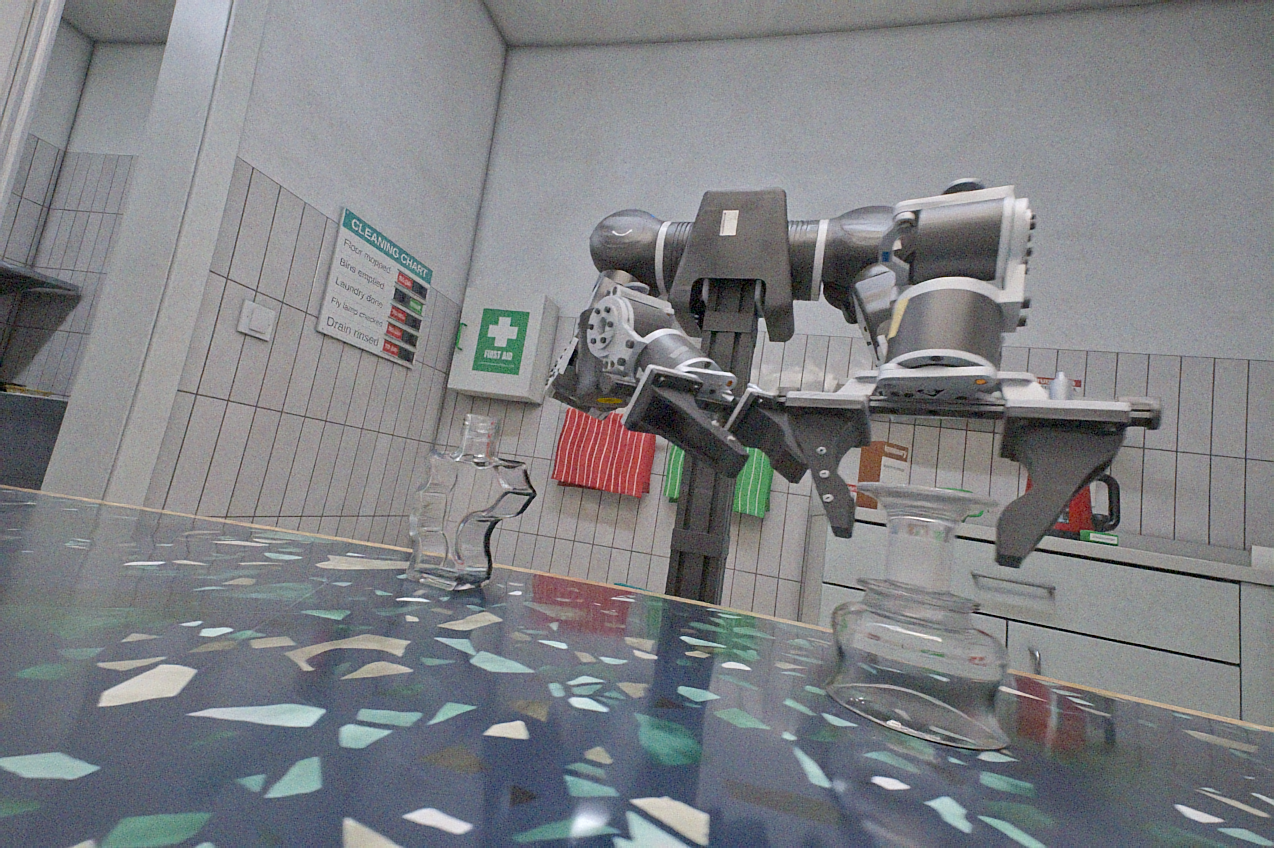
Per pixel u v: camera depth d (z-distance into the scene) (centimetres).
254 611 28.2
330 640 25.2
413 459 225.1
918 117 214.7
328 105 172.6
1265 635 121.0
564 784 15.8
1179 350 185.1
